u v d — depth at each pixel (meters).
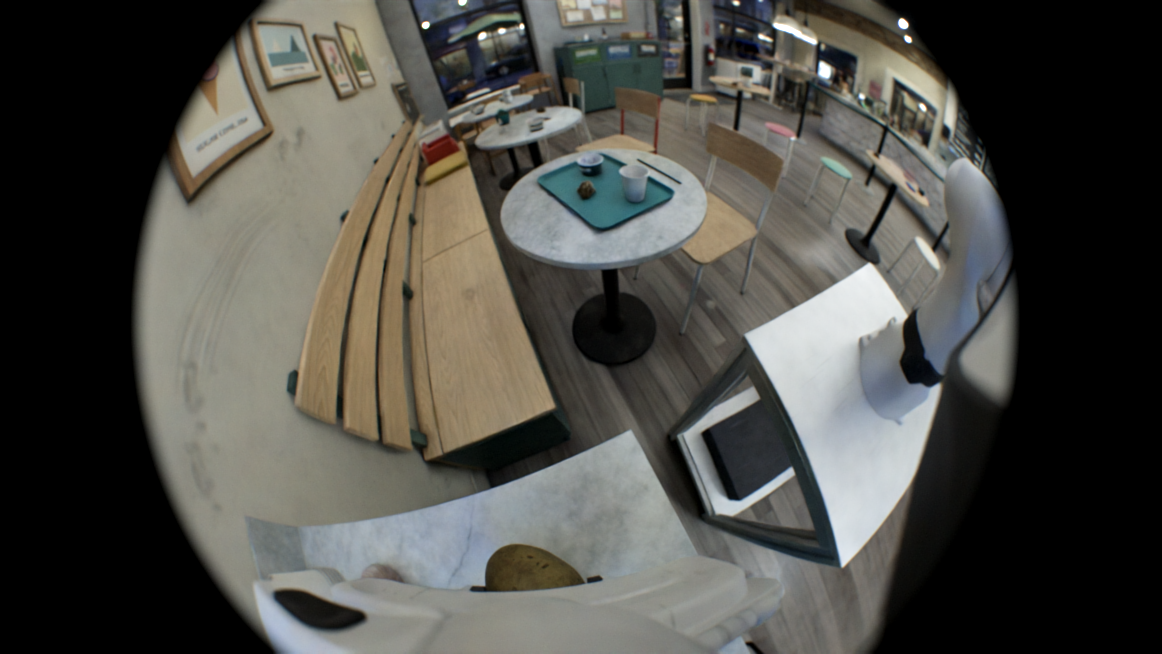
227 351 0.185
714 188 1.874
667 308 1.359
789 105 3.433
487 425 0.724
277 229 0.367
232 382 0.183
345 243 0.609
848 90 2.196
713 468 0.805
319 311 0.436
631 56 2.637
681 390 1.127
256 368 0.252
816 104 3.222
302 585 0.083
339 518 0.297
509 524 0.196
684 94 3.670
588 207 0.678
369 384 0.540
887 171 0.741
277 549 0.112
